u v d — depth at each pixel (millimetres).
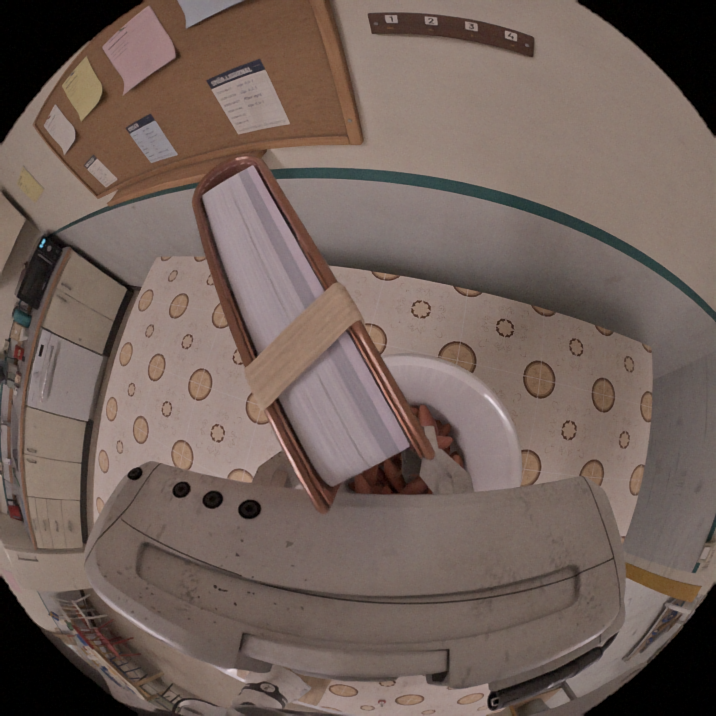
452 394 394
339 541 77
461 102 300
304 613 57
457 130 360
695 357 507
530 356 573
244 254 74
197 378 680
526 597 54
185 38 152
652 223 295
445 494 92
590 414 513
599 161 270
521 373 567
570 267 563
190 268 790
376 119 385
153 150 473
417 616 56
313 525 82
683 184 148
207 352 694
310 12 156
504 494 88
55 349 1252
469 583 61
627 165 232
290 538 77
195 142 464
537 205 446
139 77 203
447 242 672
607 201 335
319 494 59
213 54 221
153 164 532
